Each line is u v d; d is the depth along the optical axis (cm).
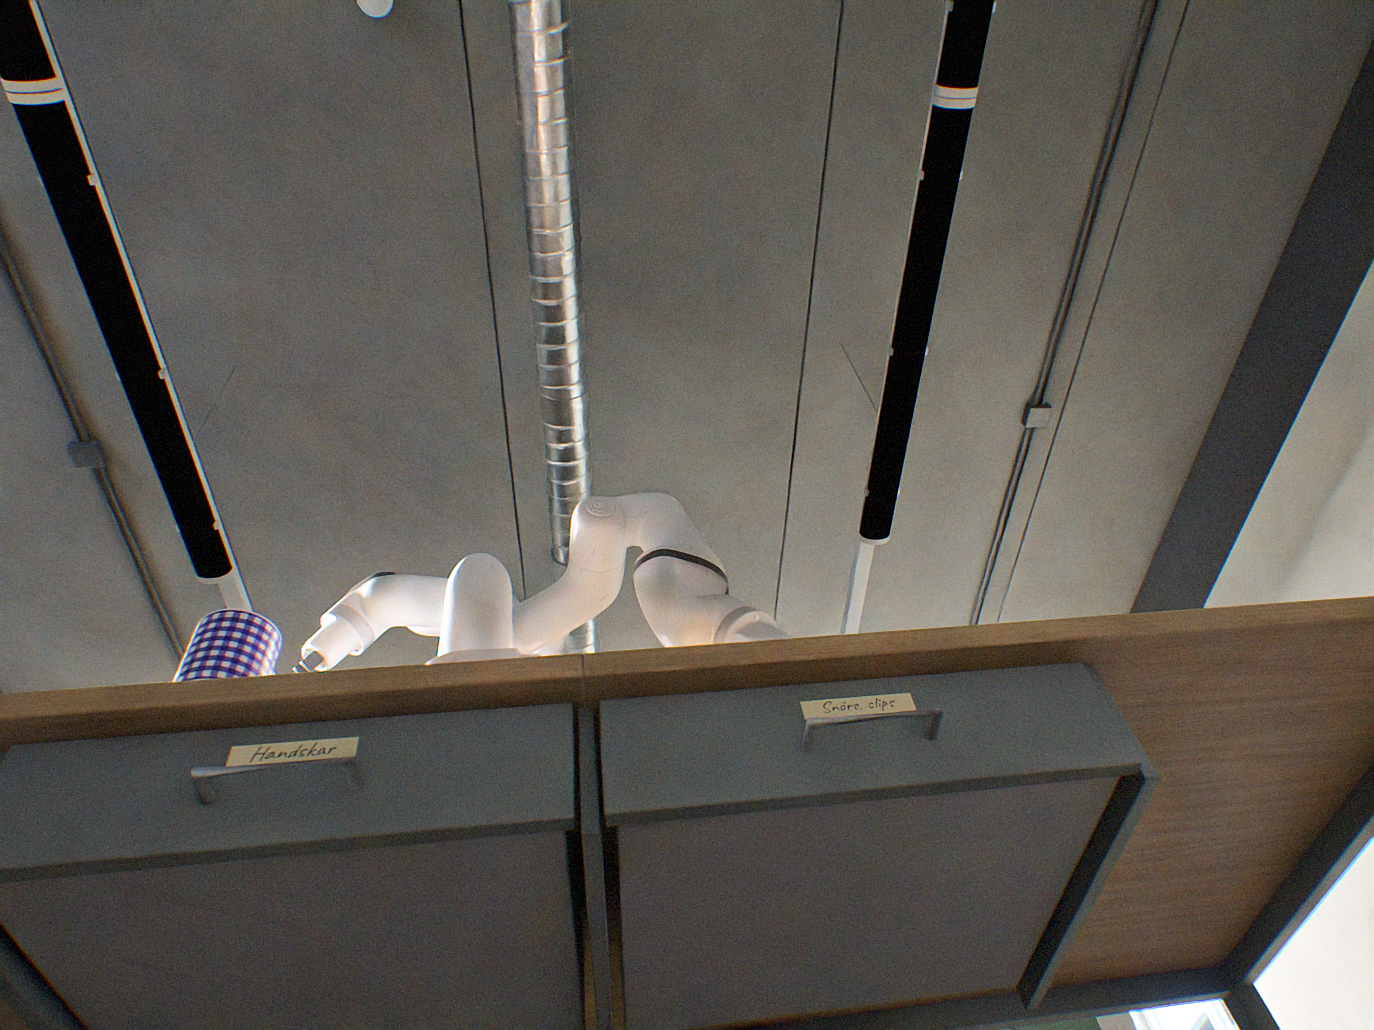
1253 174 349.1
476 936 88.1
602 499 127.5
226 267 317.5
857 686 90.8
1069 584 472.0
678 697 88.7
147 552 383.5
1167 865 124.5
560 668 87.2
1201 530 429.8
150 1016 88.8
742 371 370.6
